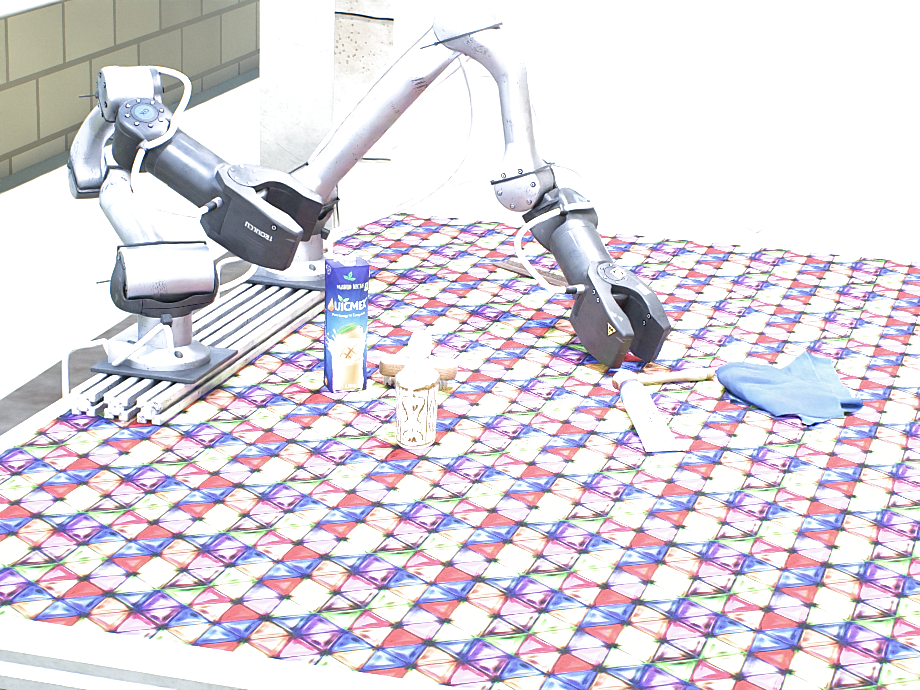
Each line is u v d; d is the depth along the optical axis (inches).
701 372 104.33
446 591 78.59
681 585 79.78
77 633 74.63
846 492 90.00
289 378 103.17
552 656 73.40
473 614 76.65
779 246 160.11
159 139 99.91
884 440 96.73
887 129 155.82
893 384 105.04
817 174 157.96
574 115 161.27
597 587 79.36
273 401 99.66
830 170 157.65
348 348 100.47
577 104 160.99
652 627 76.00
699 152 159.69
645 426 95.72
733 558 82.51
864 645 75.03
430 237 131.91
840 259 129.46
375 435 95.37
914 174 156.22
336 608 76.81
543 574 80.42
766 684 71.74
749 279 124.15
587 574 80.54
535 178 109.59
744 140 158.61
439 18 109.02
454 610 76.94
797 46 155.81
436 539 83.53
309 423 96.72
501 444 94.68
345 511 86.18
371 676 71.66
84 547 81.70
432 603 77.49
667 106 159.35
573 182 162.70
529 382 103.65
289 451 92.98
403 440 93.71
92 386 97.63
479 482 89.90
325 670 72.12
